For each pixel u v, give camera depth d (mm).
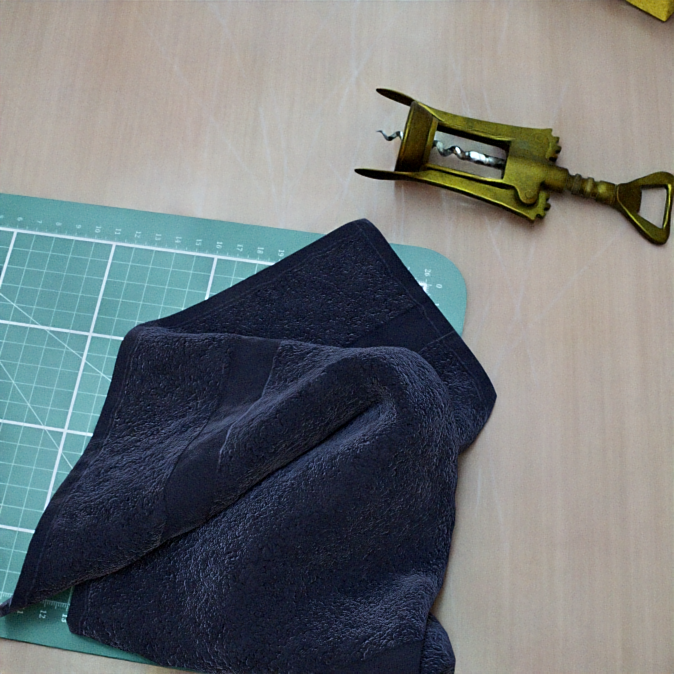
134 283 724
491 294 721
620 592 651
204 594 626
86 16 804
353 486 624
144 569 643
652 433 686
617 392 696
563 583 654
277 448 634
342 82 780
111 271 727
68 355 706
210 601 623
